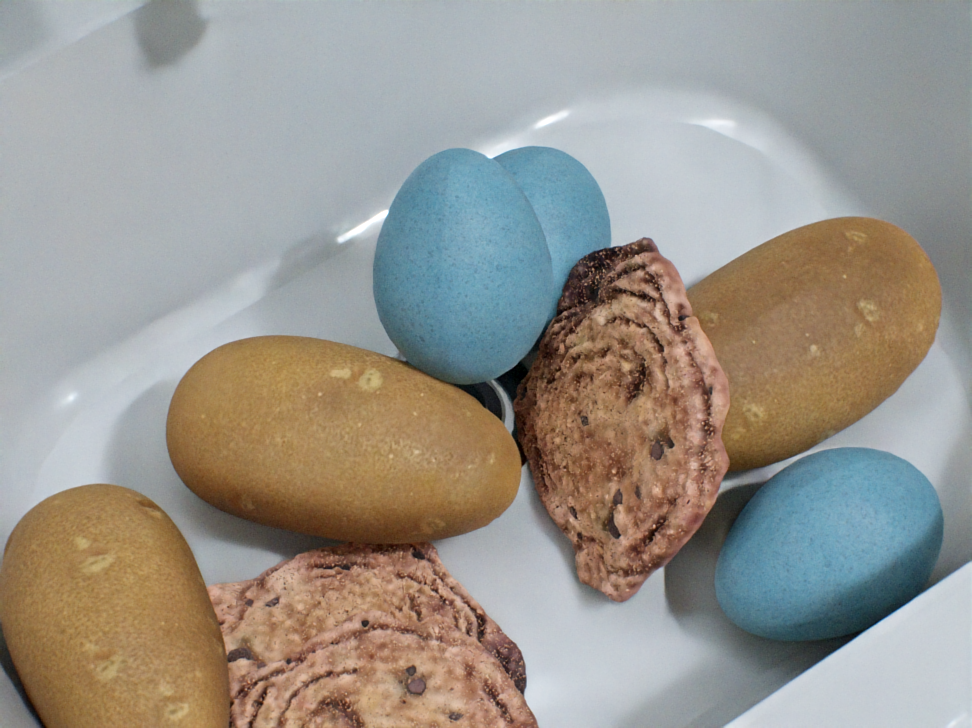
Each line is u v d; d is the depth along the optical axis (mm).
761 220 872
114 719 712
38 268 803
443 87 859
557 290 812
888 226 810
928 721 635
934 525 761
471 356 765
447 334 760
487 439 769
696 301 789
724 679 786
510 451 776
